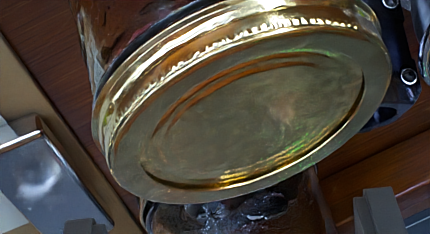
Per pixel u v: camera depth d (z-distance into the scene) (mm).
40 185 424
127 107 273
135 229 516
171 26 268
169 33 269
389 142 542
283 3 271
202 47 264
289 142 318
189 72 265
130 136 281
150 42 270
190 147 300
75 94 410
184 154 302
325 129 320
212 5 267
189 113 284
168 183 314
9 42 369
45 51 380
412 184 532
